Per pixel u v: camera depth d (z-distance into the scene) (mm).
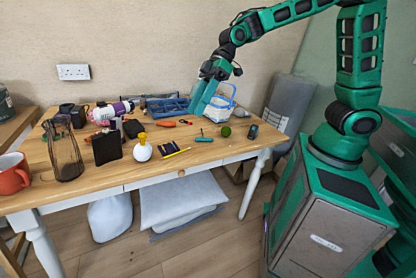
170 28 1045
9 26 768
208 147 723
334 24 1308
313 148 684
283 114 1428
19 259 858
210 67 492
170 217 980
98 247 950
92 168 568
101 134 554
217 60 473
